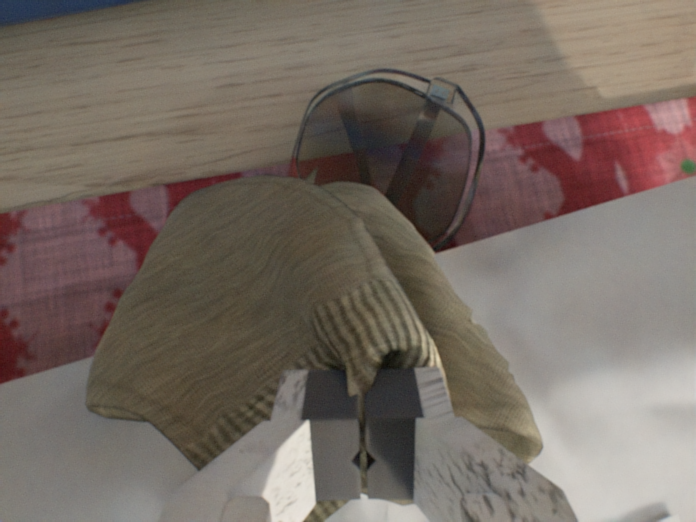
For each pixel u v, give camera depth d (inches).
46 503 4.52
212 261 5.51
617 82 7.58
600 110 7.48
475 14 7.80
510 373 4.47
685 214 5.63
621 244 5.50
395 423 3.24
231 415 4.22
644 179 7.20
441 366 3.99
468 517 2.42
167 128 7.36
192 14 7.77
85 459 4.72
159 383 4.44
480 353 4.39
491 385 4.23
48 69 7.55
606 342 4.86
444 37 7.71
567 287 5.25
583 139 7.32
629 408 4.64
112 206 7.06
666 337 4.83
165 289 5.26
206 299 5.21
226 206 5.99
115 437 4.83
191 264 5.49
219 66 7.58
